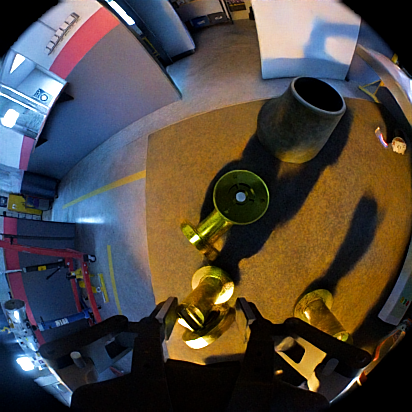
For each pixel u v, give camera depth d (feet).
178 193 0.620
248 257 0.476
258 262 0.460
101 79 2.622
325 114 0.192
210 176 0.578
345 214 0.357
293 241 0.426
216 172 0.572
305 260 0.396
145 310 3.511
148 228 0.652
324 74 2.272
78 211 5.837
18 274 2.093
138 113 4.610
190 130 0.655
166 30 3.226
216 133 0.600
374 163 0.301
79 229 5.579
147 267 3.686
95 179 5.467
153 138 0.741
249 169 0.525
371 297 0.209
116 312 3.977
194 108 3.985
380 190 0.281
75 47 1.135
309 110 0.213
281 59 2.323
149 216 0.660
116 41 1.590
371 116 0.290
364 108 0.309
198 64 4.471
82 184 6.039
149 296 3.529
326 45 1.175
